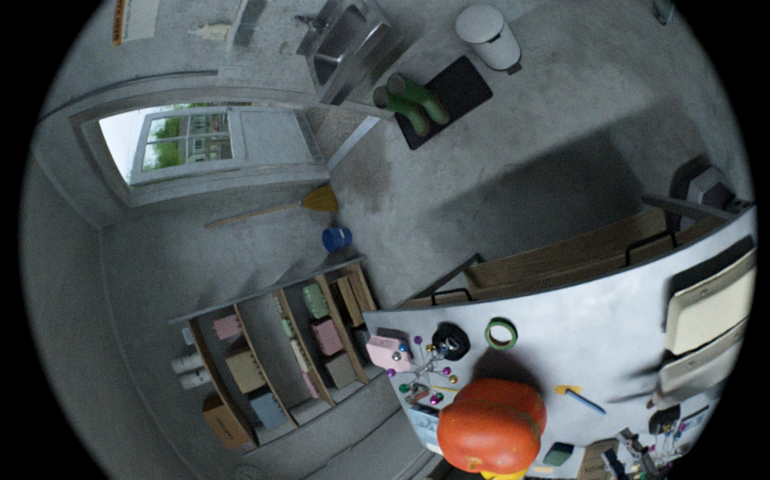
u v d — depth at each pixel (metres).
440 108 1.224
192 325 1.083
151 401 0.737
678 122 0.293
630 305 0.212
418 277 1.745
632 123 0.528
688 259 0.118
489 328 0.413
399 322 0.634
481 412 0.291
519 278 0.993
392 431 1.811
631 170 0.604
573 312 0.295
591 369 0.263
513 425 0.250
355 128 1.894
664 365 0.124
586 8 0.402
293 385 1.649
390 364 0.598
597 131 0.690
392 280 1.970
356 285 2.028
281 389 1.566
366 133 1.810
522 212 1.093
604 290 0.250
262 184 1.820
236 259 1.695
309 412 1.627
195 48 0.436
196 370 1.051
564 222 0.932
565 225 0.931
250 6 0.407
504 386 0.342
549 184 0.952
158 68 0.384
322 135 2.297
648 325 0.180
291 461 1.279
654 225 0.466
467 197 1.318
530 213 1.061
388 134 1.644
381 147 1.726
